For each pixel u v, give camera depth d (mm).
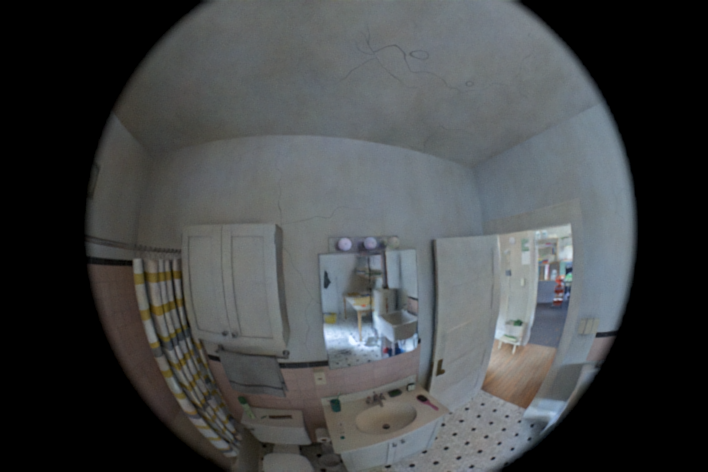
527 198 993
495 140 1027
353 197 1113
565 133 458
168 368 206
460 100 714
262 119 817
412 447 473
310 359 866
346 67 560
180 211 719
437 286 1071
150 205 593
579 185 456
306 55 458
